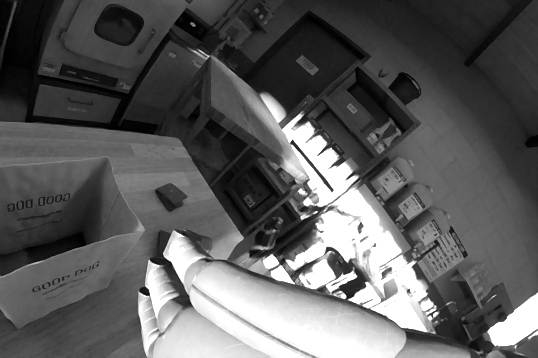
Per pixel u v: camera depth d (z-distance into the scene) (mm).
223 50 2383
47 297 113
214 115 573
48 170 115
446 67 1483
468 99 1422
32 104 812
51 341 115
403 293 1349
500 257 1318
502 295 1255
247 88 1332
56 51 716
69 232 193
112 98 1264
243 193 2105
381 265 1881
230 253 419
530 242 1136
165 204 372
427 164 1683
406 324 1295
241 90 1095
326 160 1798
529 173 1146
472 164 1468
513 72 934
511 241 1260
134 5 808
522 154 1178
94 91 1112
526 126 1105
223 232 448
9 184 90
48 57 703
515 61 851
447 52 1449
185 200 425
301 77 2261
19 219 117
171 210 374
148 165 404
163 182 408
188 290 60
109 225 170
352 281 1433
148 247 291
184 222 383
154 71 1326
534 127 1005
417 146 1715
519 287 1166
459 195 1548
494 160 1348
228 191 2117
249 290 51
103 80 1085
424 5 1345
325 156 1797
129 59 1079
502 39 837
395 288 1483
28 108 805
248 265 338
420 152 1706
